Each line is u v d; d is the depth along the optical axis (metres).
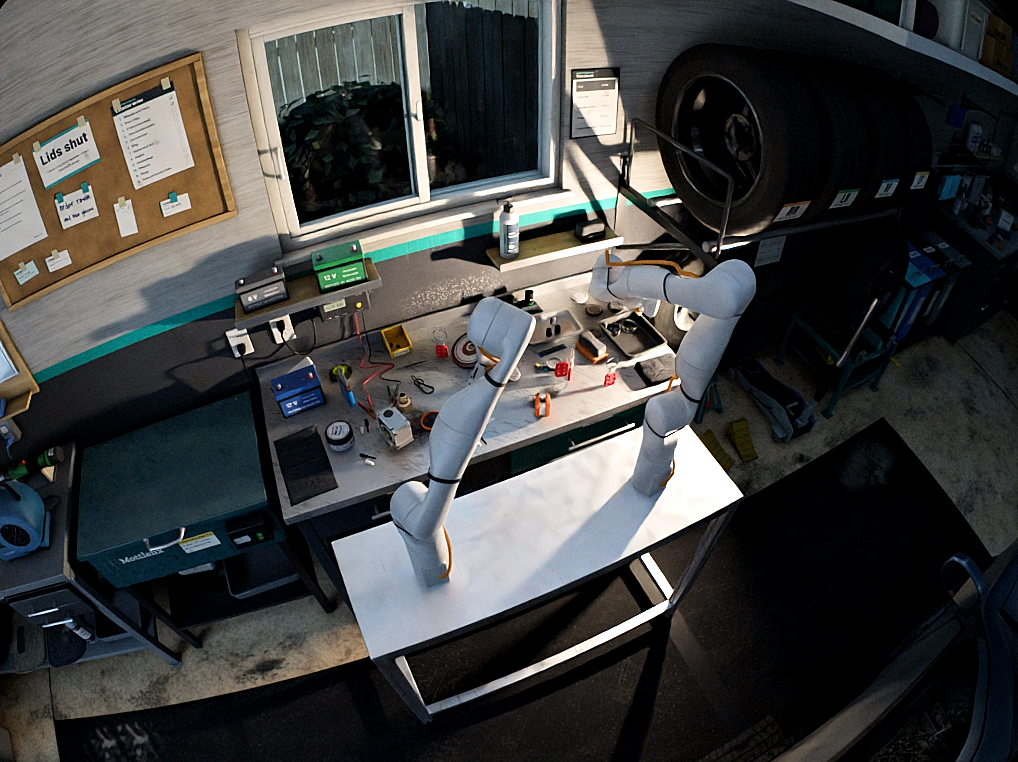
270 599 2.002
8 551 1.260
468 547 1.429
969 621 1.063
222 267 1.572
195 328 1.663
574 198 1.934
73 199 1.170
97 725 1.667
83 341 1.478
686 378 1.177
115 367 1.601
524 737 1.825
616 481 1.557
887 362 2.815
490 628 2.148
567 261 2.122
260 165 1.424
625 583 2.264
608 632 1.982
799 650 1.965
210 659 1.996
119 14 0.906
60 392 1.540
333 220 1.677
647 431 1.380
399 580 1.364
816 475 2.581
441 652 2.076
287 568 2.099
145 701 1.808
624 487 1.542
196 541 1.550
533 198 1.848
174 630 1.868
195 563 1.617
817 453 2.681
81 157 1.108
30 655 1.655
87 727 1.646
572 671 2.008
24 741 1.483
